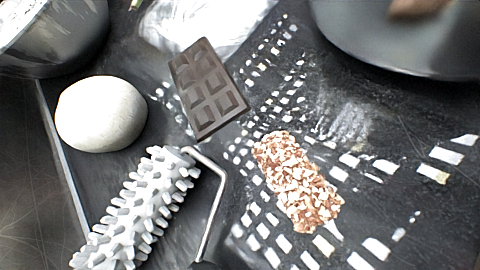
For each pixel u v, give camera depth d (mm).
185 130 177
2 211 147
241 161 145
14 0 316
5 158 185
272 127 145
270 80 161
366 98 127
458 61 81
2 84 279
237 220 130
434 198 97
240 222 129
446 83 113
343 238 105
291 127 139
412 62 92
